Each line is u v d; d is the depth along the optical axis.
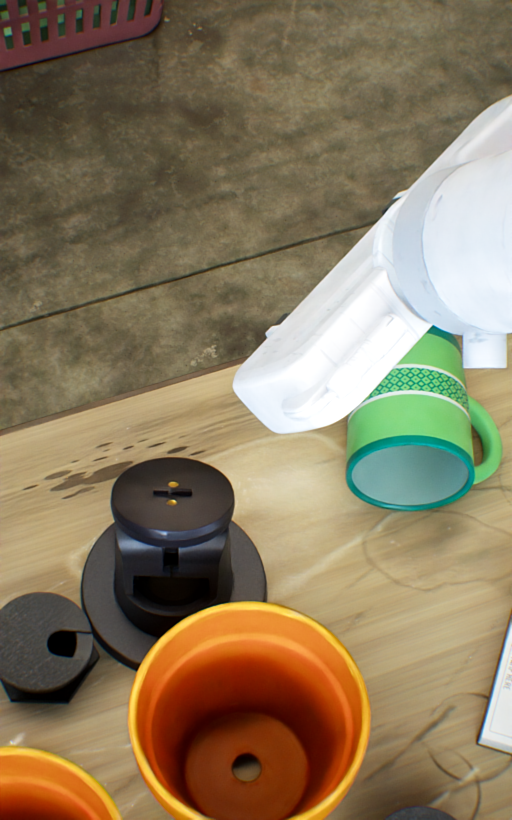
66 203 2.384
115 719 1.027
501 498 1.119
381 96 2.514
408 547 1.098
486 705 1.039
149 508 0.966
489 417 1.136
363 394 0.681
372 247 0.728
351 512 1.110
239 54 2.550
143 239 2.354
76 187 2.401
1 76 2.511
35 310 2.284
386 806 1.003
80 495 1.110
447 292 0.634
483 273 0.599
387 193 2.413
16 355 2.244
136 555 0.982
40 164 2.421
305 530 1.102
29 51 2.486
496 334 0.658
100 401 1.149
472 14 2.614
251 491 1.116
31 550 1.087
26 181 2.404
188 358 2.250
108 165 2.424
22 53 2.484
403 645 1.060
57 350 2.250
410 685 1.046
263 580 1.067
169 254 2.342
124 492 0.979
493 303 0.609
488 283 0.600
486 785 1.012
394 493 1.110
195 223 2.372
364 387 0.681
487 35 2.591
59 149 2.438
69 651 1.050
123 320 2.280
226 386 1.159
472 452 1.068
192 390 1.157
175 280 2.323
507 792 1.010
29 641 1.012
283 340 0.714
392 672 1.050
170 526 0.952
